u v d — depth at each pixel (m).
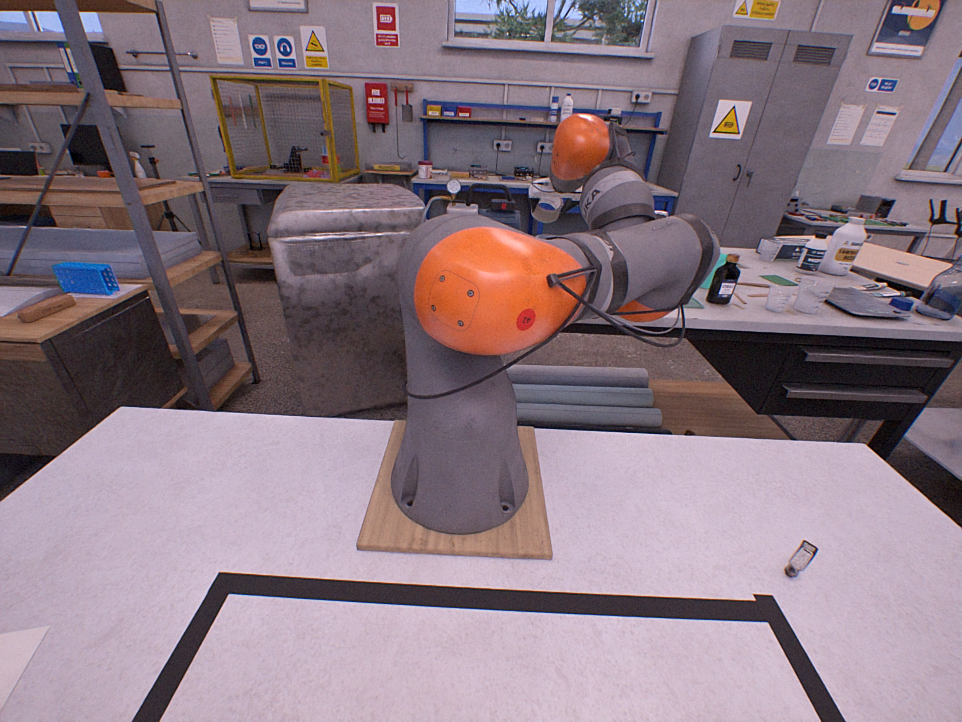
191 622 0.499
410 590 0.548
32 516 0.615
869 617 0.538
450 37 3.160
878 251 2.346
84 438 0.768
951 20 2.974
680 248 0.625
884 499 0.722
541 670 0.473
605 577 0.576
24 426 1.205
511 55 3.154
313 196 1.746
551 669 0.474
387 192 1.924
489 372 0.589
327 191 1.879
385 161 3.497
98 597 0.518
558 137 0.895
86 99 1.178
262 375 2.251
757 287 1.291
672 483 0.738
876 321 1.089
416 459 0.609
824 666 0.485
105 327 1.252
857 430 1.855
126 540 0.590
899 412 1.229
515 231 0.477
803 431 2.025
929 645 0.508
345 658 0.474
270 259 3.418
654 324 1.058
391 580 0.559
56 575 0.539
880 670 0.482
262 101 3.331
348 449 0.778
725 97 2.837
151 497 0.659
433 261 0.444
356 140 3.401
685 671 0.477
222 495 0.670
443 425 0.557
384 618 0.516
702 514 0.680
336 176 2.994
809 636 0.515
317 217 1.502
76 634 0.479
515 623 0.517
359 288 1.676
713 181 3.118
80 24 1.109
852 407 1.222
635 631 0.514
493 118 3.375
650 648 0.498
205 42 3.130
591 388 1.797
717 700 0.452
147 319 1.417
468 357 0.584
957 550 0.633
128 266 1.476
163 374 1.504
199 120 3.405
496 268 0.418
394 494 0.660
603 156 0.897
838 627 0.526
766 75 2.765
